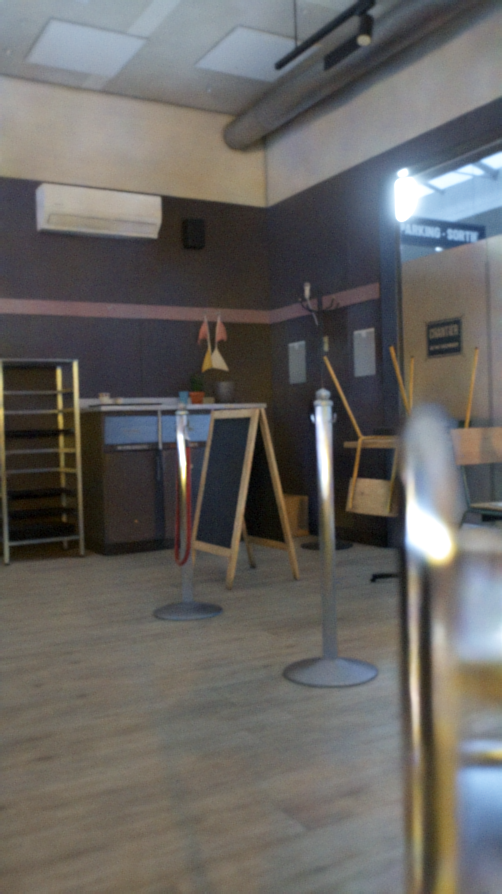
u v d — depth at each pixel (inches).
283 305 253.28
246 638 127.70
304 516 241.26
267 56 211.44
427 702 16.80
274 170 254.60
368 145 213.72
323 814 69.12
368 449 219.17
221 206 251.40
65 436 228.05
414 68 197.00
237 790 74.26
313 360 240.19
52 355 226.02
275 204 254.92
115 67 215.03
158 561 204.03
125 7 185.21
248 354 256.57
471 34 180.30
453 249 253.92
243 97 239.46
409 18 176.30
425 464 17.44
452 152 190.04
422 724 16.90
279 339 256.12
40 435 224.59
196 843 64.88
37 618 145.43
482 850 28.00
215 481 178.87
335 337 230.17
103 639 129.60
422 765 16.95
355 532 224.91
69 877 60.29
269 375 260.40
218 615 143.84
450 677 16.66
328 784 74.91
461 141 184.36
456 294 253.65
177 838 65.76
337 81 204.09
